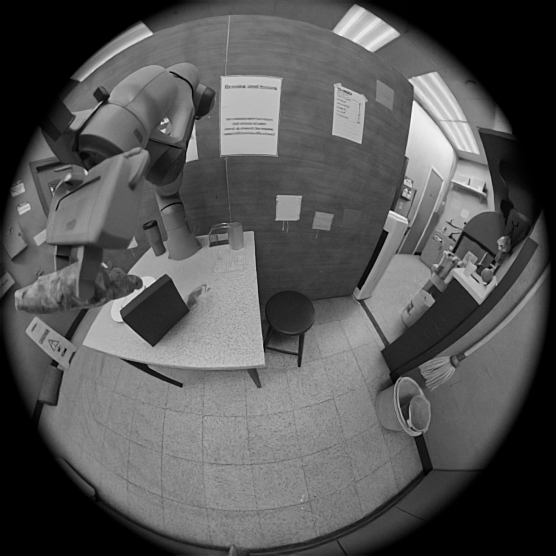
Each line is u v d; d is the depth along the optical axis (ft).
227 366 0.830
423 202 5.363
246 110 1.242
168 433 1.406
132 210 0.221
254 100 1.144
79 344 1.793
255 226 2.591
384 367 2.660
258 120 1.378
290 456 1.442
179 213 1.467
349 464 1.150
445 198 4.686
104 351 0.630
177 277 1.486
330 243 3.080
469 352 0.663
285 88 1.037
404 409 1.340
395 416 1.339
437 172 3.801
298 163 1.914
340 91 1.011
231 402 2.219
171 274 1.524
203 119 1.204
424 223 6.461
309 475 1.113
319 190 2.261
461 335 0.923
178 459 1.063
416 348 1.909
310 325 2.165
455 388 0.748
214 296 1.305
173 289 0.919
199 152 1.542
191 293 1.311
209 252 1.936
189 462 1.089
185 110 0.489
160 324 0.863
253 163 1.840
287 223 2.643
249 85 0.957
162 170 0.514
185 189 1.874
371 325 3.715
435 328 1.526
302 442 1.649
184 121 0.520
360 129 1.455
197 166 1.683
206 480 0.893
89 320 2.626
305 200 2.372
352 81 0.833
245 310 1.206
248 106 1.201
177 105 0.437
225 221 2.422
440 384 1.080
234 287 1.415
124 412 1.302
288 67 0.769
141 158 0.185
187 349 0.876
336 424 1.858
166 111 0.272
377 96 0.928
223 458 1.317
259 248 2.924
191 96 0.465
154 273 1.523
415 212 5.866
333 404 2.197
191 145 1.429
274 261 3.203
